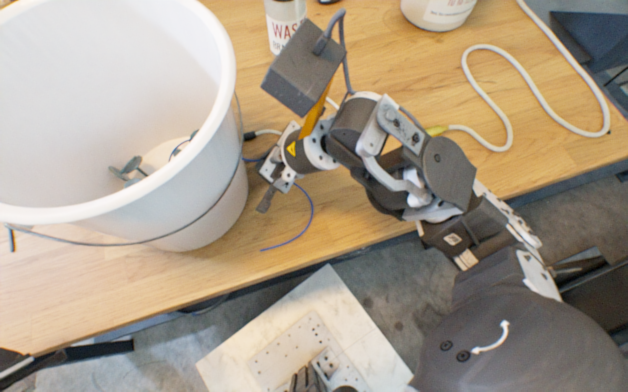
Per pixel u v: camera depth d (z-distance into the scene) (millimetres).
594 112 586
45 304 455
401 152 273
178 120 521
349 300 863
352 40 655
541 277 266
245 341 824
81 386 1191
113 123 466
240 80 614
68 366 1217
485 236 335
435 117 581
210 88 424
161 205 294
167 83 449
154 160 542
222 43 296
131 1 343
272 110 587
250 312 1293
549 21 748
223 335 1260
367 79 615
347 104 297
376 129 267
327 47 259
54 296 459
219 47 298
